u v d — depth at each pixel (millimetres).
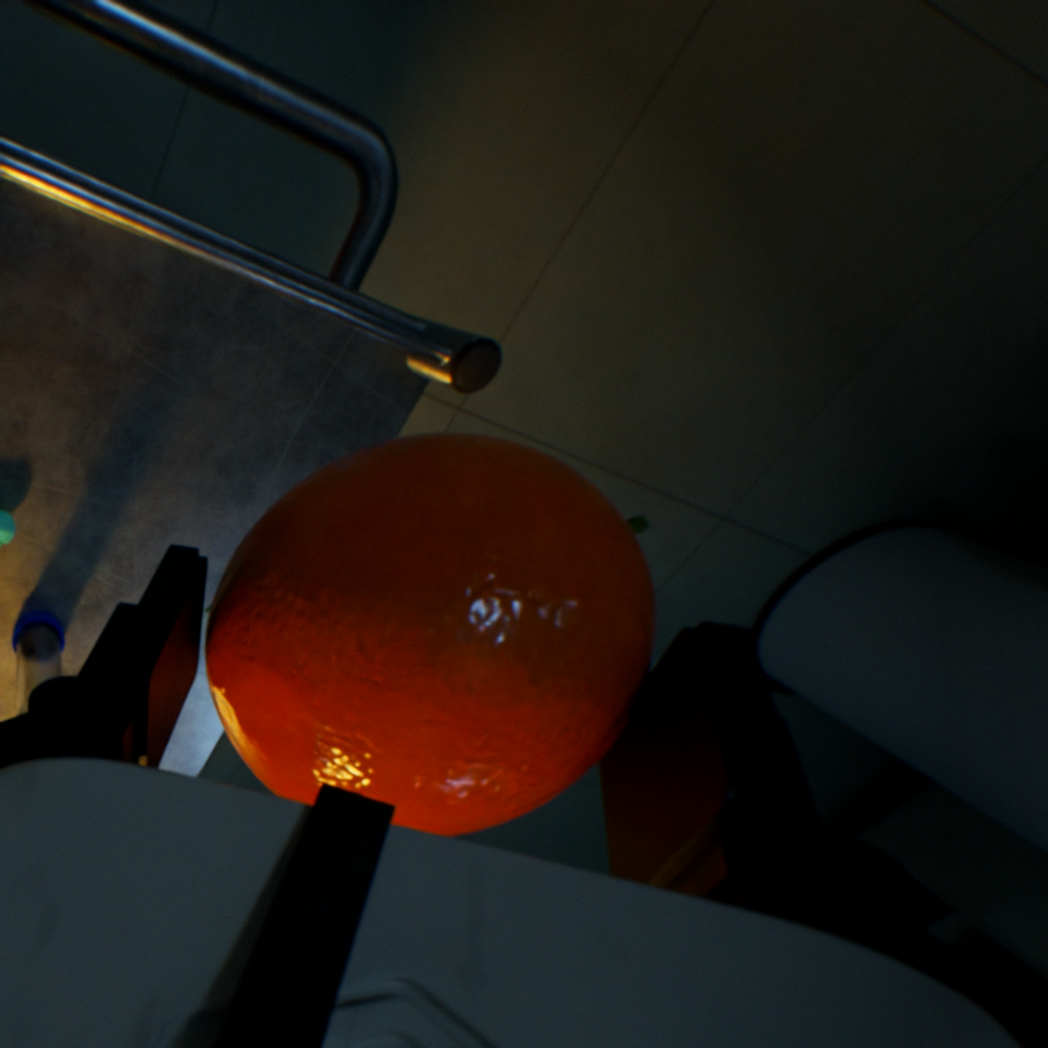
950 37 974
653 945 65
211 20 931
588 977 64
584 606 106
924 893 1899
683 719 108
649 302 1146
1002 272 1144
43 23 924
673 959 64
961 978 81
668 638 1524
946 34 972
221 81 359
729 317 1164
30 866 76
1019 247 1124
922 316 1176
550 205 1064
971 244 1119
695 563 1422
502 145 1020
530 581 105
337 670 115
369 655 112
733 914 67
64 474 430
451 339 365
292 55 953
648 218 1079
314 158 1019
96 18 343
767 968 63
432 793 119
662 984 63
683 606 1479
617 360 1195
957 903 1588
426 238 1081
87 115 980
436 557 108
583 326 1162
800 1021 60
